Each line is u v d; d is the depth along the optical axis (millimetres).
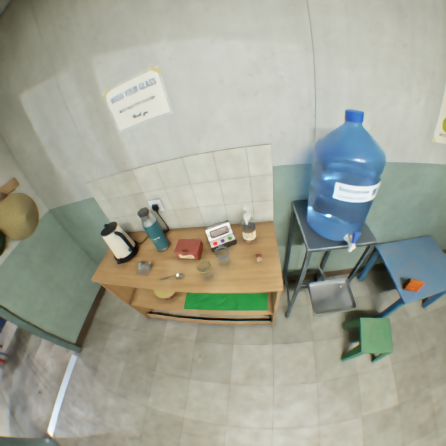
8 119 573
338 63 416
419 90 361
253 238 866
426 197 692
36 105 554
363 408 534
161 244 939
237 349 1086
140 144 739
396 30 243
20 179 855
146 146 745
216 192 884
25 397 654
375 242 553
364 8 236
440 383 362
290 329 1111
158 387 922
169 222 1068
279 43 414
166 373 1005
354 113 375
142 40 425
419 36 211
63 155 783
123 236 854
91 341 1231
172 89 567
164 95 584
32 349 1105
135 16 353
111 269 935
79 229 1265
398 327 817
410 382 501
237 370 969
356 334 922
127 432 637
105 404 791
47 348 1140
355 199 459
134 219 1084
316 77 474
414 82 350
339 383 721
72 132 687
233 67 498
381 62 356
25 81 446
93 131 690
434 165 551
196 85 554
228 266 812
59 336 1006
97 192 953
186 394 875
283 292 1353
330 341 956
